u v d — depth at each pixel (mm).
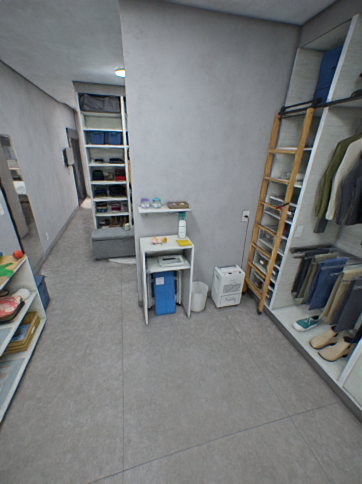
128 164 4316
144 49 1578
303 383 1774
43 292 2461
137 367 1863
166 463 1314
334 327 1976
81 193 7309
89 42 2124
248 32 1693
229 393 1684
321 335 1990
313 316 2215
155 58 1615
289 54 1829
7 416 1525
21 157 3021
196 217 2263
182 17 1559
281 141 2094
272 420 1530
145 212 1941
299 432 1476
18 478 1260
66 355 1951
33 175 3367
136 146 1836
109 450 1363
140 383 1737
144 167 1924
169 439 1415
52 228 4026
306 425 1514
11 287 1992
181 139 1900
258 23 1687
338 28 1526
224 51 1704
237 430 1470
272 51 1788
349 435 1479
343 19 1455
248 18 1658
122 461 1319
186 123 1855
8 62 2791
